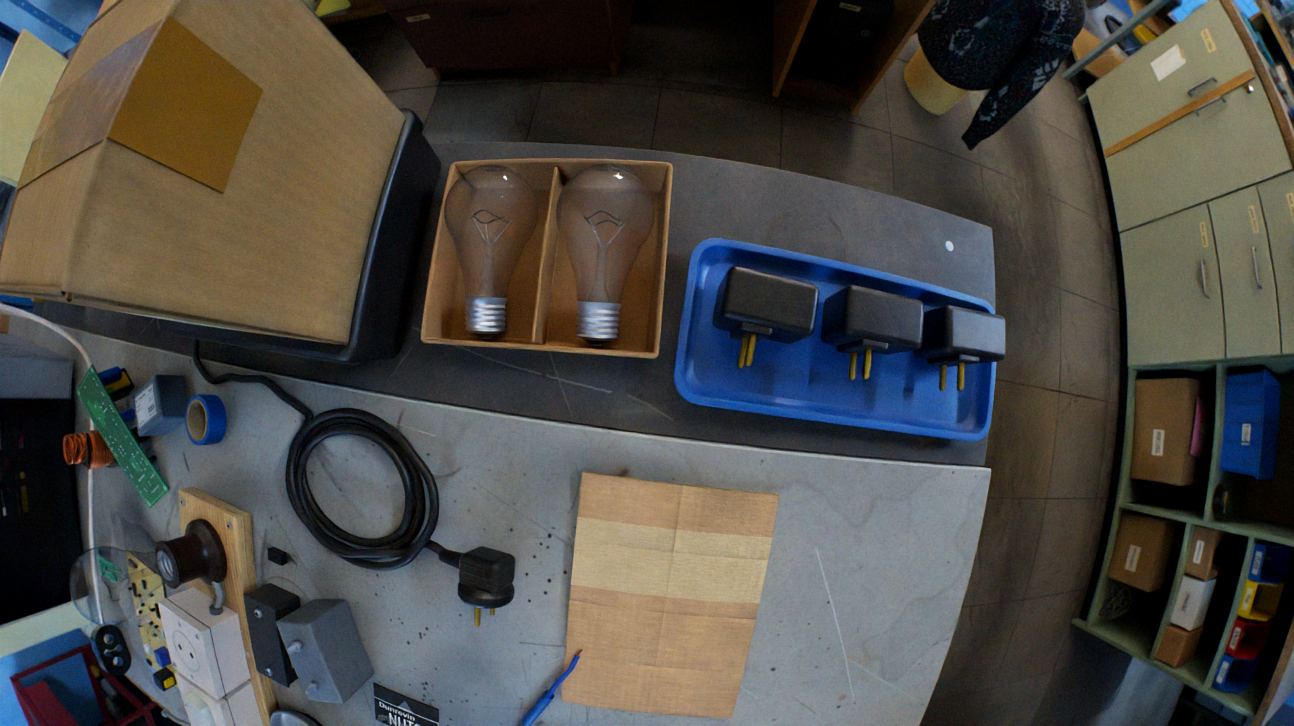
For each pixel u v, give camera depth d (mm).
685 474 252
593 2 827
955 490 252
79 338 256
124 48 52
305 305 161
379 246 208
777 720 245
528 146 269
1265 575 407
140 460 233
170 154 75
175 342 264
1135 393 1022
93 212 54
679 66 1152
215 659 194
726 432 261
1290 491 442
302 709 243
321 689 200
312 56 121
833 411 256
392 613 248
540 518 251
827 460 253
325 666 202
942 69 928
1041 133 1153
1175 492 956
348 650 229
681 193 267
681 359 247
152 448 252
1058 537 1094
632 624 245
